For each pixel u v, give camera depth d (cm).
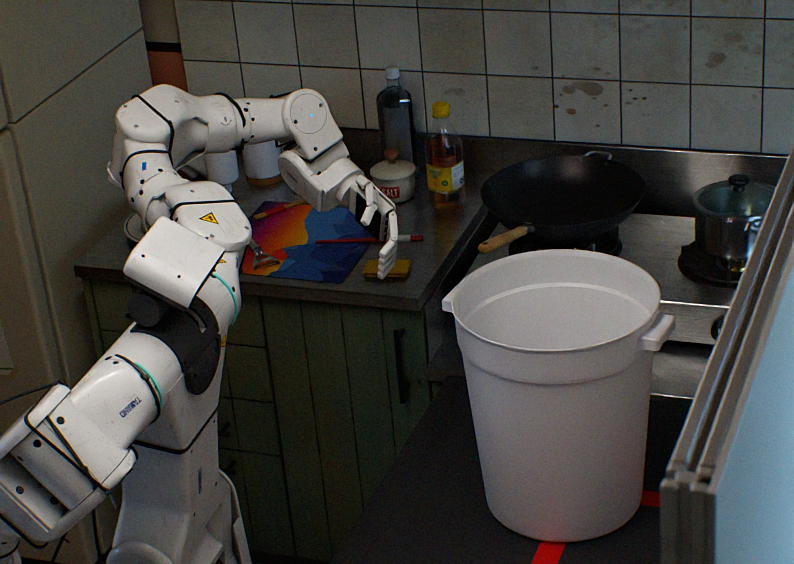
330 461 356.4
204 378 219.6
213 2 380.1
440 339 339.8
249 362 350.9
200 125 259.3
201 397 222.3
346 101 380.6
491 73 364.6
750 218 322.7
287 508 367.3
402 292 328.4
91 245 372.2
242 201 372.7
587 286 265.4
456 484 274.7
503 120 369.1
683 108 353.2
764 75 343.6
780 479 136.9
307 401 350.6
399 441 347.2
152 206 242.1
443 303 257.3
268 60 382.5
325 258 344.1
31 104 344.1
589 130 363.1
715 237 327.6
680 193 362.0
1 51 332.2
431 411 295.0
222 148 263.1
